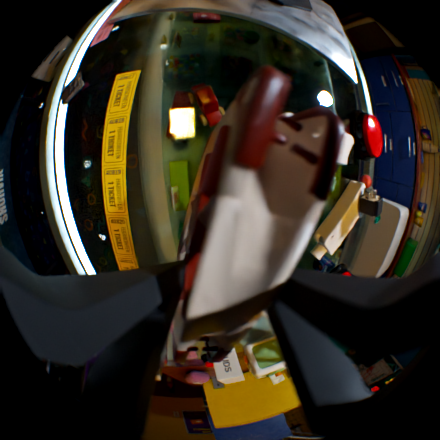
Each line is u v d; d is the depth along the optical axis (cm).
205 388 34.6
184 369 31.2
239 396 30.6
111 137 10.2
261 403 25.6
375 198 14.4
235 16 6.6
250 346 26.4
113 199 12.2
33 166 47.1
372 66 38.5
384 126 62.9
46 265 79.4
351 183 18.1
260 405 24.5
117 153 10.9
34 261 68.8
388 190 76.0
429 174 41.9
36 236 66.7
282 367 20.0
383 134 67.1
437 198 35.2
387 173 74.2
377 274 56.3
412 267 64.1
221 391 33.5
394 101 41.0
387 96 44.7
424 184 50.8
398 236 52.2
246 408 23.6
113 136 10.2
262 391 32.3
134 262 14.9
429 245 45.1
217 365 13.3
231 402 27.4
